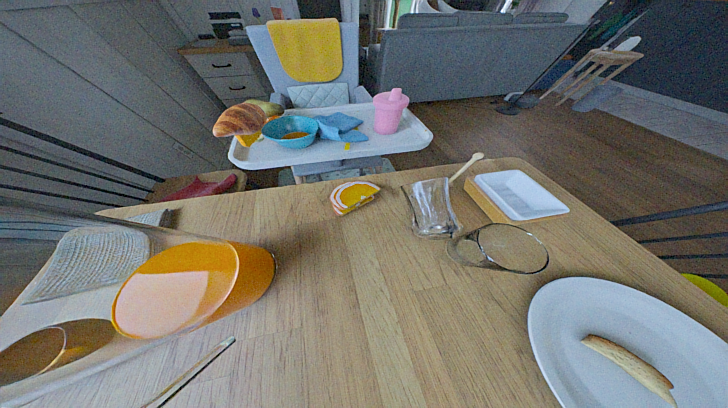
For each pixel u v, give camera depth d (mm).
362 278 212
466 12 1443
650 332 173
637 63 2075
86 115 604
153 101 866
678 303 194
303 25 430
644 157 1412
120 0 826
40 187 473
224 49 1028
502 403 148
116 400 151
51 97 535
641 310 181
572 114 1882
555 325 175
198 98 1206
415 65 1566
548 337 167
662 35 1890
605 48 1617
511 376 158
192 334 179
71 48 611
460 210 275
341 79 574
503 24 1504
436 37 1388
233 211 276
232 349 171
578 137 1601
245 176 712
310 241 243
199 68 1106
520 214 232
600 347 157
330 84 576
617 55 1537
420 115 1887
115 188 630
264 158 342
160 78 942
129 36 831
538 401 149
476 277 212
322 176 1291
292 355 168
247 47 1038
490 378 158
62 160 524
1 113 404
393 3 2981
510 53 1616
